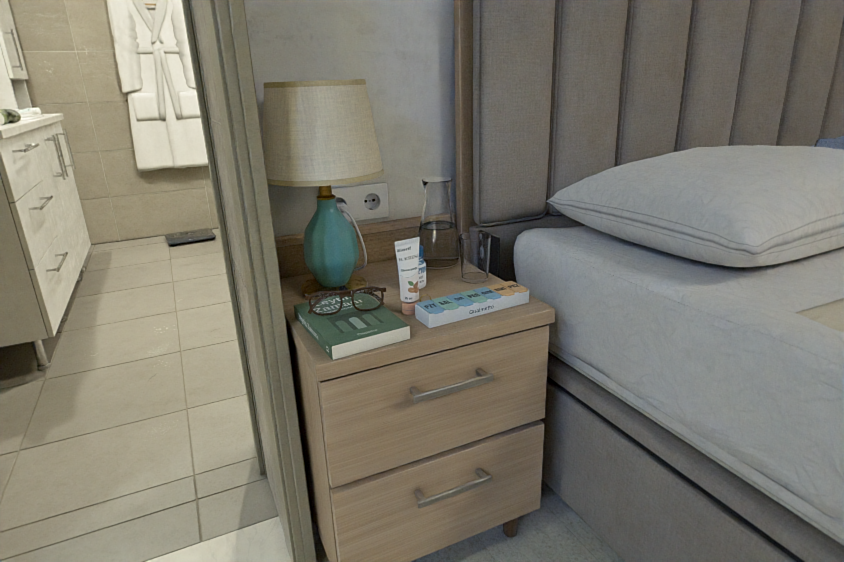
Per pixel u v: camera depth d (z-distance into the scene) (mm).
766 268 975
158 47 3430
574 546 1181
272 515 1296
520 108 1237
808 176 947
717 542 850
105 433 1631
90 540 1244
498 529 1233
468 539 1209
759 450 764
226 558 1182
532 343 1008
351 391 872
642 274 950
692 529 892
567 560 1147
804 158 1046
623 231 1067
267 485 1395
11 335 1919
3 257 1841
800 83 1616
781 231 849
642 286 922
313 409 929
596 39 1273
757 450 767
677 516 917
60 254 2232
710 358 807
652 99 1392
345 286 1098
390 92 1208
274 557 1181
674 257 1053
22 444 1594
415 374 915
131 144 3584
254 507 1323
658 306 885
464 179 1295
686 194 950
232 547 1210
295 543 1094
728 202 889
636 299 924
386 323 901
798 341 710
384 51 1176
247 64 796
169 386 1877
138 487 1404
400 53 1192
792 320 754
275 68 1094
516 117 1241
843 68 1686
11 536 1263
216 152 1117
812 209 886
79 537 1253
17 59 2975
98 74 3397
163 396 1817
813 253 947
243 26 779
